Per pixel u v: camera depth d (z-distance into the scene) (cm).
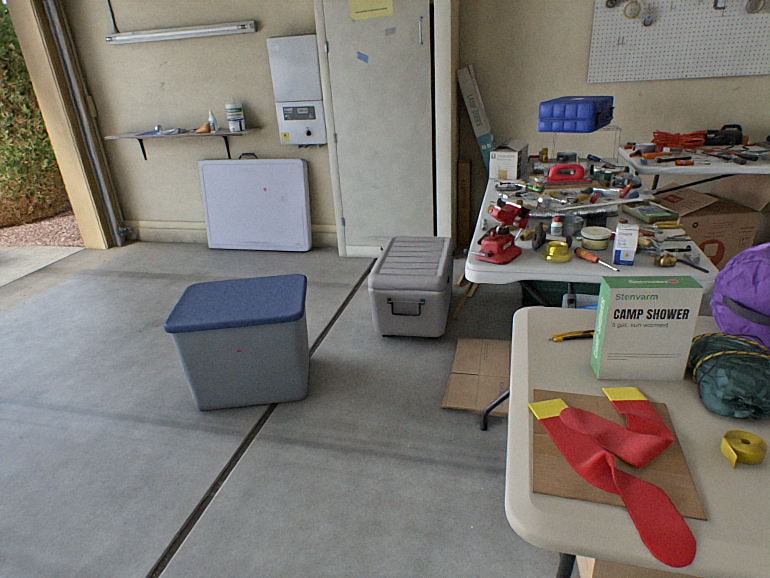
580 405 96.9
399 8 306.1
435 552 152.4
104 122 418.8
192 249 425.4
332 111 343.0
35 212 538.8
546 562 147.3
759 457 80.6
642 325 98.6
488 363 238.2
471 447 192.0
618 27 321.3
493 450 189.8
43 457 201.6
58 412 228.3
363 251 381.5
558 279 158.9
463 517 163.3
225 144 398.9
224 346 208.3
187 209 433.7
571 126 278.7
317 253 397.7
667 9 311.1
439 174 342.3
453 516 163.9
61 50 379.2
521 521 75.8
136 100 402.8
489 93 359.1
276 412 218.6
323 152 380.9
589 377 105.6
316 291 331.7
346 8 313.7
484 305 298.6
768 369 94.0
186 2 360.2
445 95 320.2
